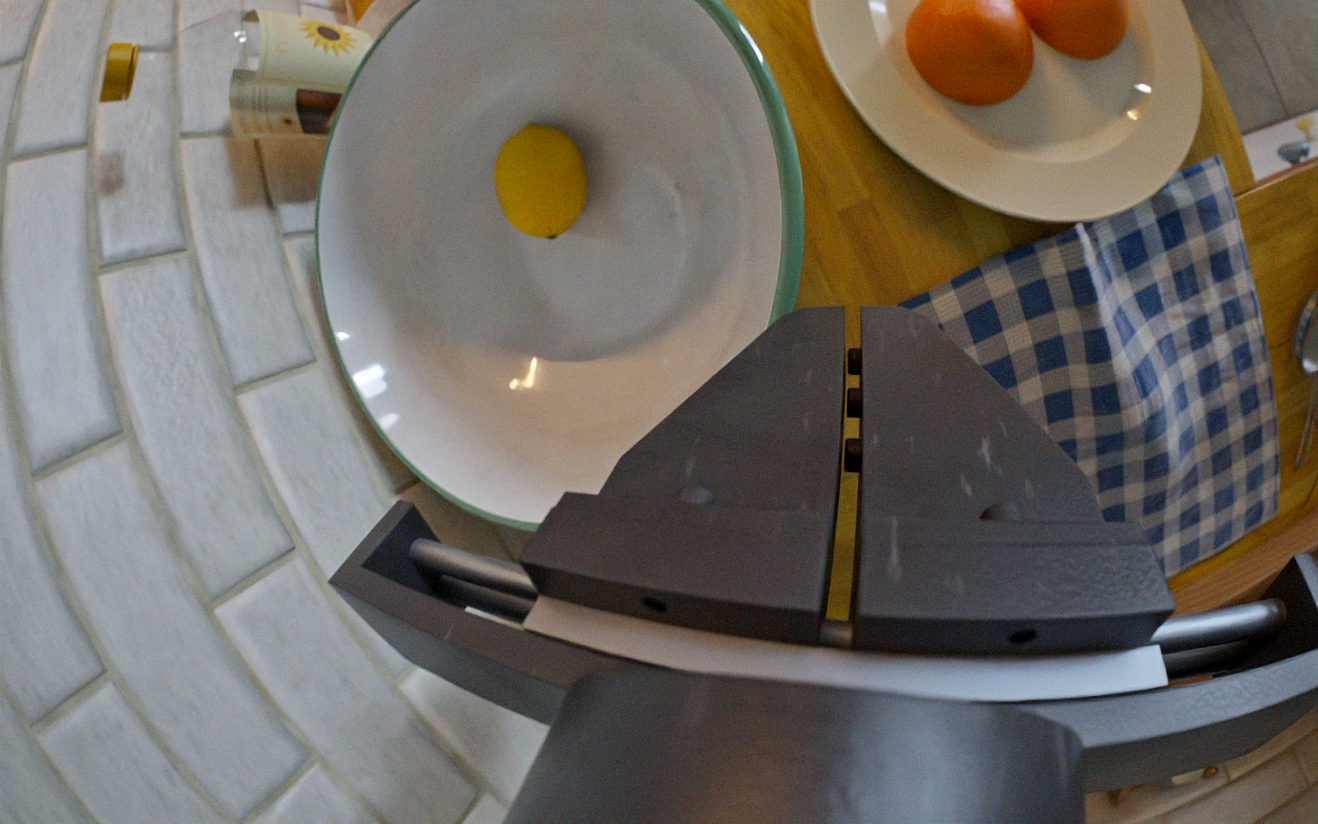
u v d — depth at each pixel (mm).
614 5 167
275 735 147
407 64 195
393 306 277
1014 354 239
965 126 203
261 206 229
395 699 218
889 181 239
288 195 249
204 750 109
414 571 72
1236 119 525
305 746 160
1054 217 192
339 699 188
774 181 148
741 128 177
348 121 203
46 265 87
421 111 229
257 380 213
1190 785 204
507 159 243
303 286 252
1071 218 188
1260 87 435
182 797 84
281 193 244
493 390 302
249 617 165
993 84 177
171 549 141
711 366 235
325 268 238
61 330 99
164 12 132
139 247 146
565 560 51
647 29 176
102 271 125
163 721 98
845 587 330
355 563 62
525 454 271
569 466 257
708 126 213
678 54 181
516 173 242
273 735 146
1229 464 190
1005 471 56
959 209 230
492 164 280
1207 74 128
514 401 301
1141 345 196
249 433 201
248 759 127
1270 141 292
